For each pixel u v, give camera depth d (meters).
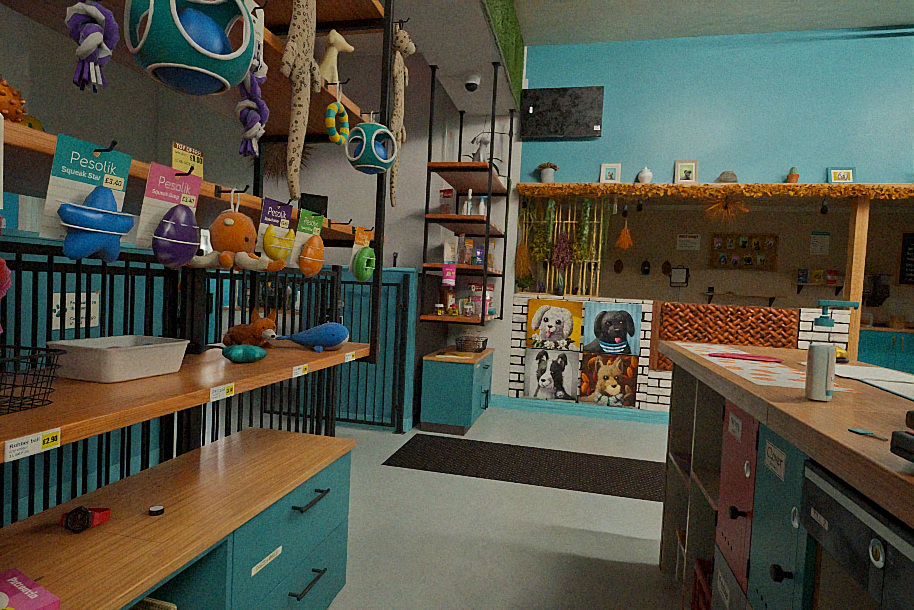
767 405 0.931
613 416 4.714
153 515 1.149
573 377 4.782
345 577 1.792
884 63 4.175
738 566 1.154
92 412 0.789
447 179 4.276
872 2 3.858
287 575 1.415
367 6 1.669
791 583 0.885
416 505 2.653
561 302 4.789
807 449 0.766
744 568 1.115
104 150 0.696
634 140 4.627
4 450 0.642
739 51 4.414
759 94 4.388
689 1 3.963
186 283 1.697
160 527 1.100
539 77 4.803
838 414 0.852
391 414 3.901
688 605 1.719
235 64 0.840
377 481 2.950
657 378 4.642
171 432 1.732
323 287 2.733
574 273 7.466
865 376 1.306
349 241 1.780
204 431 1.922
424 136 5.070
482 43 3.479
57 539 1.030
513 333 4.924
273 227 1.091
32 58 4.434
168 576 0.981
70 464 2.503
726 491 1.271
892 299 6.568
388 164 1.580
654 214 7.197
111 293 1.492
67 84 4.745
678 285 7.150
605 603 1.890
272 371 1.215
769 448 1.015
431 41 3.486
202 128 5.640
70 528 1.051
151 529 1.089
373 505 2.628
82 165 0.687
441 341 4.848
